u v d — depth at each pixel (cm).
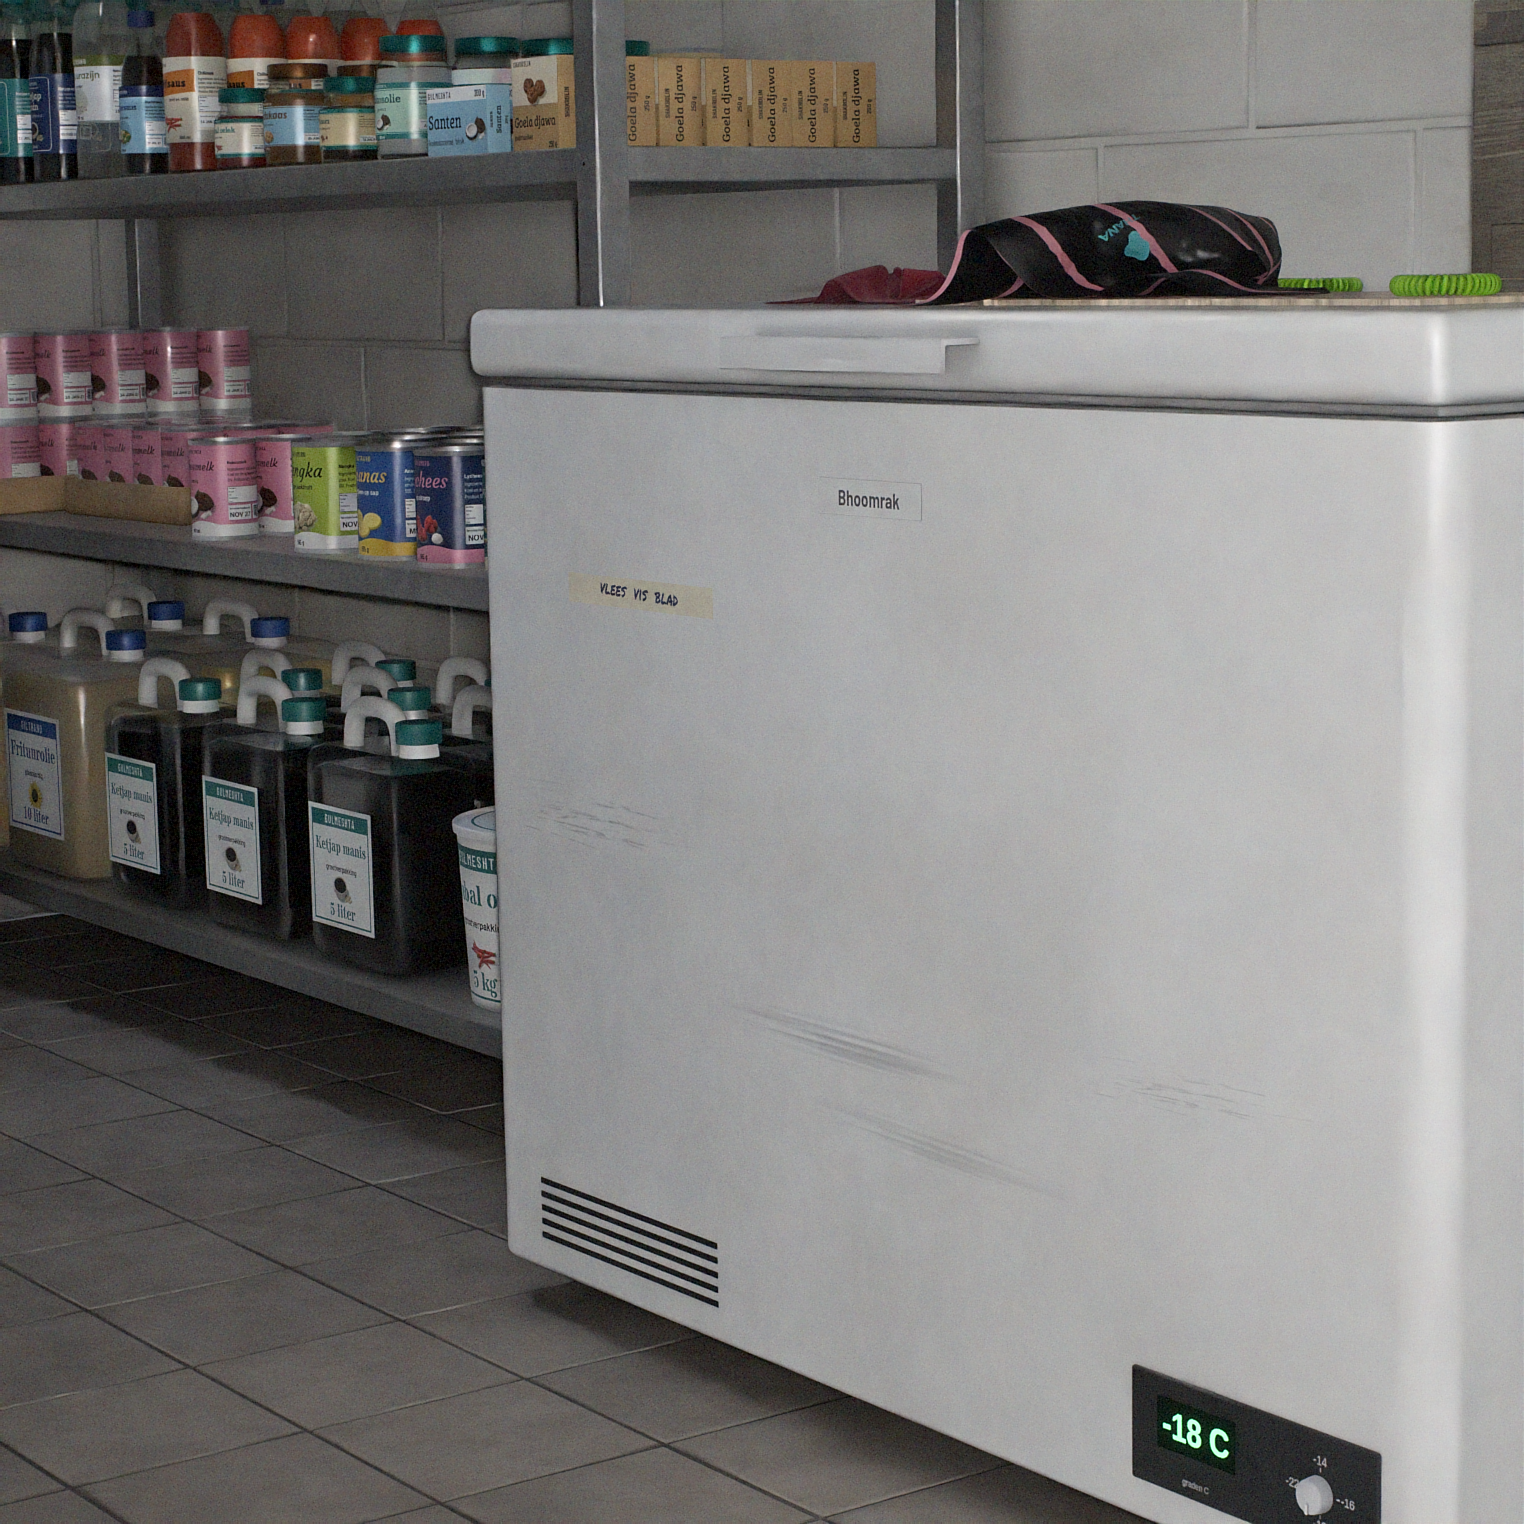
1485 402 205.3
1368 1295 214.1
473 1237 319.2
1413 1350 211.8
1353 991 212.5
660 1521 246.6
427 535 339.4
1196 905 223.2
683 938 272.1
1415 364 202.5
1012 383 232.5
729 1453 260.2
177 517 401.8
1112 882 229.7
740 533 260.2
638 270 383.8
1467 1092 209.6
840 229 353.9
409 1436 265.3
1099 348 224.8
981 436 236.0
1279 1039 218.2
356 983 356.6
